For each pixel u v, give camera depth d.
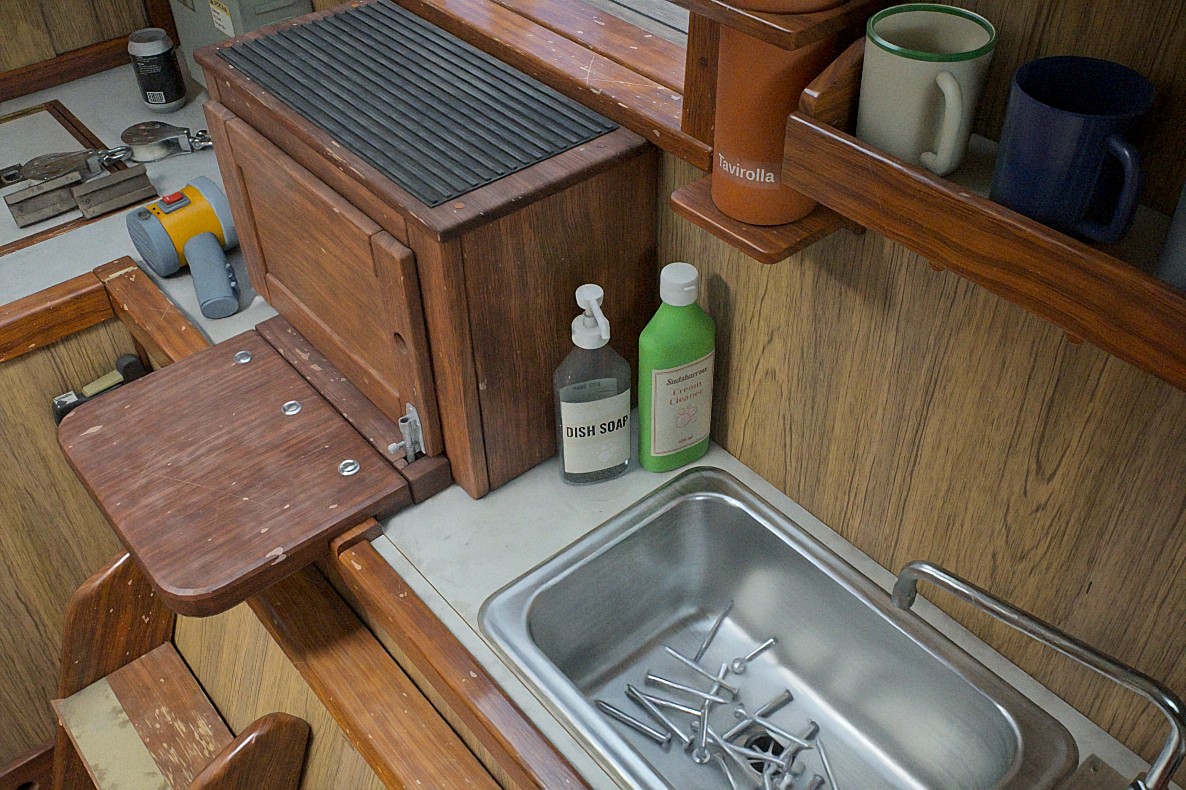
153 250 1.358
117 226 1.504
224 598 0.997
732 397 1.104
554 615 1.043
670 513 1.093
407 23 1.185
